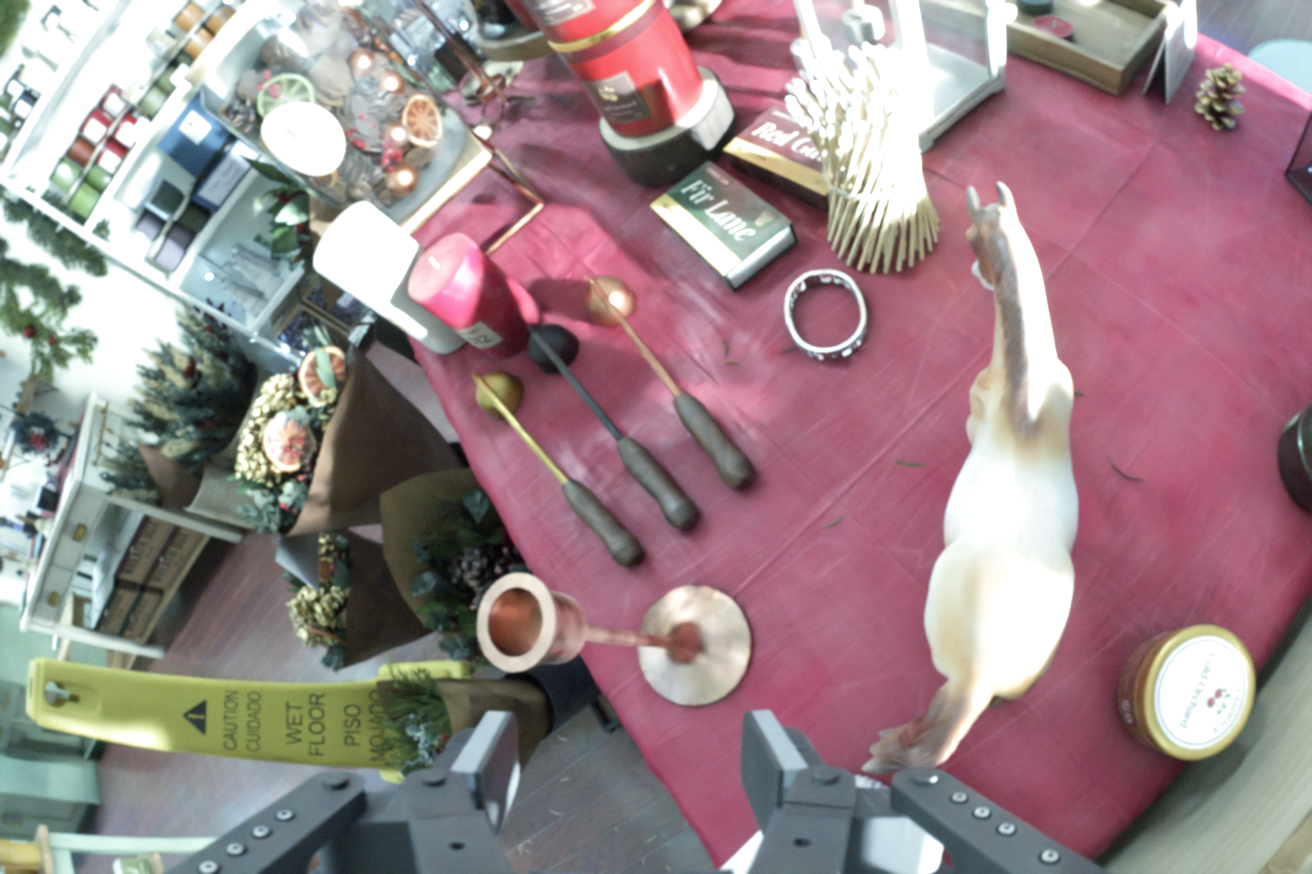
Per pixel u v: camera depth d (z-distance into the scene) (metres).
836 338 0.355
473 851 0.066
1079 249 0.298
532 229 0.540
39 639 1.832
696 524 0.351
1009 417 0.175
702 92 0.435
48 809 1.795
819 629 0.295
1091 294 0.286
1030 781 0.216
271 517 0.680
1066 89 0.338
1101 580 0.236
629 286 0.451
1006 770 0.224
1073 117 0.328
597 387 0.425
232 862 0.056
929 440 0.305
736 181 0.414
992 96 0.366
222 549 2.028
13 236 1.137
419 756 0.705
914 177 0.300
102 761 2.163
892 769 0.216
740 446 0.357
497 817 0.109
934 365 0.319
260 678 1.625
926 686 0.259
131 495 1.457
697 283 0.421
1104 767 0.201
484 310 0.426
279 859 0.061
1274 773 0.125
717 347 0.392
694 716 0.305
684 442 0.375
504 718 0.130
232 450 1.789
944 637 0.170
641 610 0.345
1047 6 0.352
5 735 1.614
